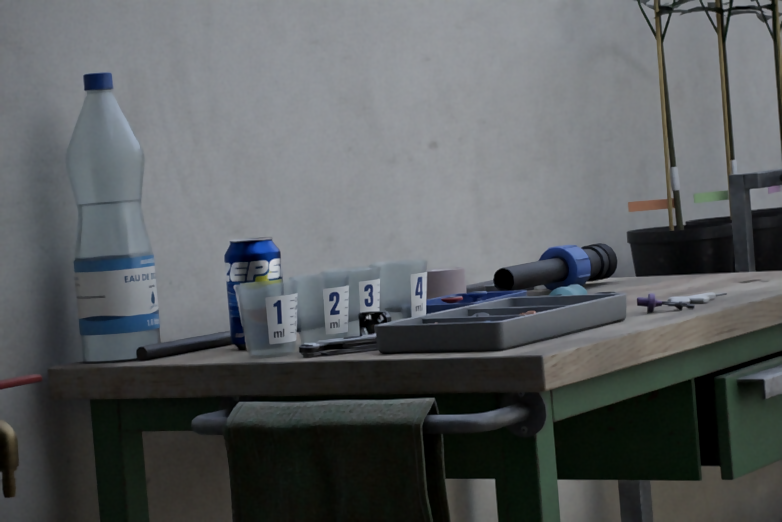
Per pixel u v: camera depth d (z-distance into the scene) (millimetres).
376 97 3194
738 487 4221
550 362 2236
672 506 3972
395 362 2308
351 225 3124
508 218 3509
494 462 2784
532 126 3589
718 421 2639
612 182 3825
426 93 3312
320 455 2272
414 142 3278
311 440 2271
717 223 3746
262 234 2941
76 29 2639
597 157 3781
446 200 3349
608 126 3821
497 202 3481
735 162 3881
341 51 3121
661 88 3675
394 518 2237
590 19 3779
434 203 3319
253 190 2928
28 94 2562
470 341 2310
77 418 2611
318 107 3066
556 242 3643
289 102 3007
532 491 2275
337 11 3117
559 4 3686
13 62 2543
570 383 2272
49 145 2589
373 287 2586
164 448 2747
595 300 2474
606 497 3756
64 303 2600
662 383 2526
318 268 3050
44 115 2584
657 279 3175
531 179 3579
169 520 2750
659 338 2453
